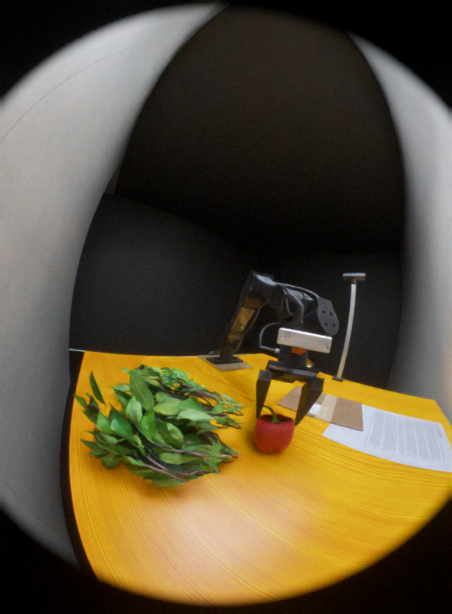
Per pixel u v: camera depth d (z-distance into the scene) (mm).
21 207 189
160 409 195
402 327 1591
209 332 3587
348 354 2571
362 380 2231
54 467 288
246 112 786
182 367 652
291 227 2596
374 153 686
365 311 2439
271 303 427
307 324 283
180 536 61
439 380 289
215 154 1356
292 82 398
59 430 572
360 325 2483
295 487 146
